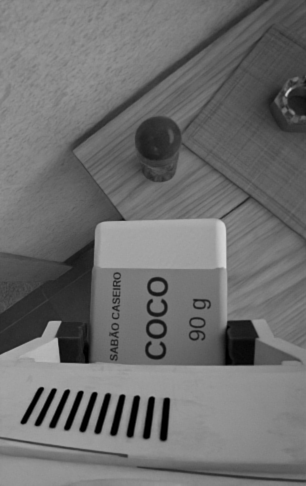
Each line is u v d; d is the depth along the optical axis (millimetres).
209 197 416
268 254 393
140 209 438
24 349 150
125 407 98
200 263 153
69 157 514
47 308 1318
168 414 93
